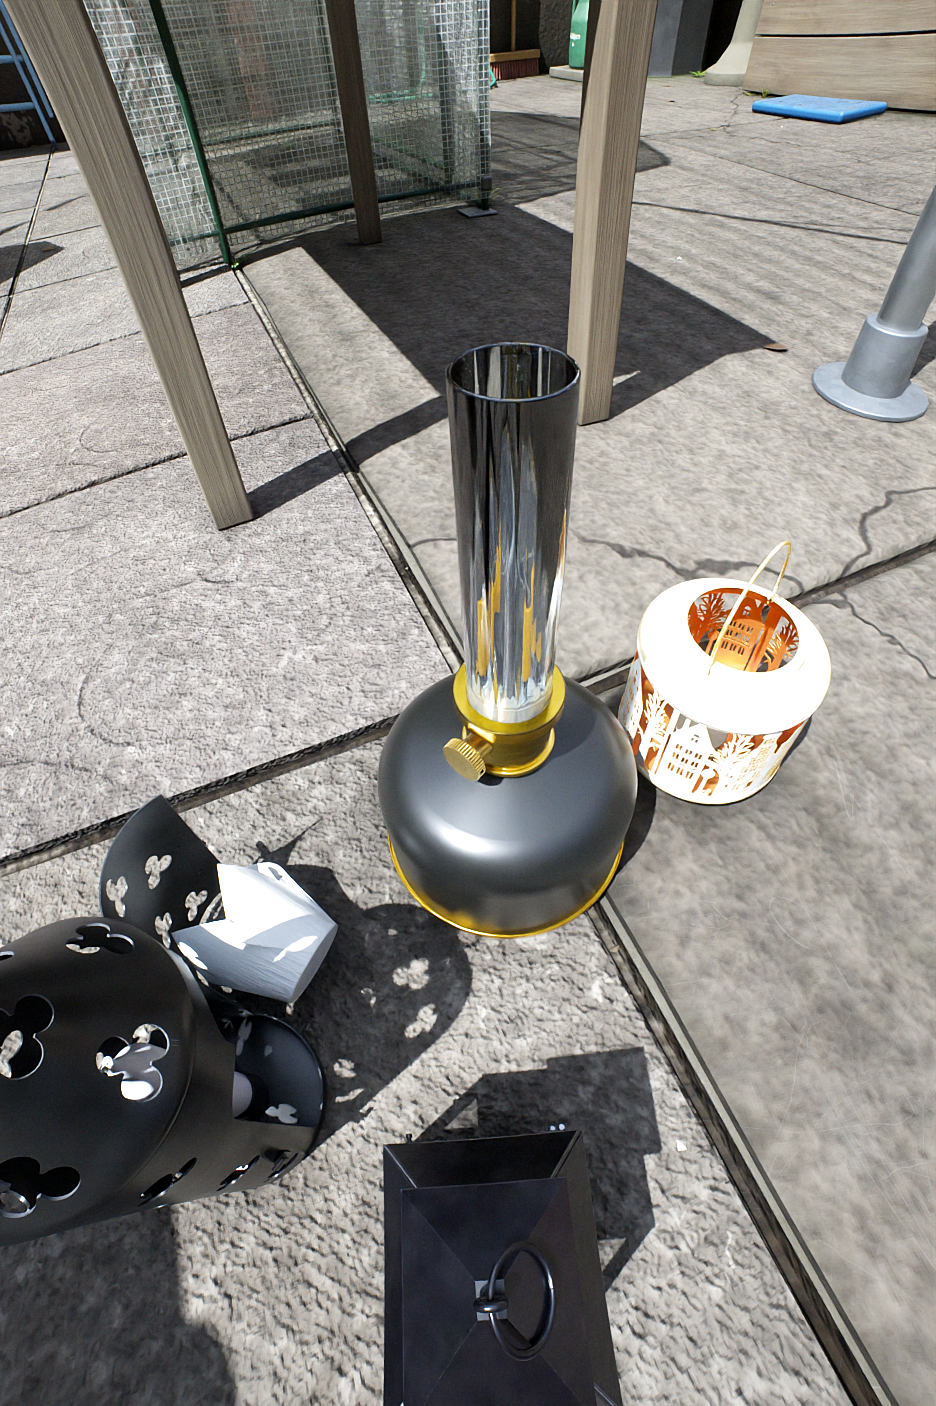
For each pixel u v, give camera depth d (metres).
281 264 1.161
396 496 0.644
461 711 0.296
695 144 1.755
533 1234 0.166
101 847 0.421
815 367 0.796
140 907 0.313
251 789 0.445
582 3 2.686
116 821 0.440
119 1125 0.154
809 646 0.359
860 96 1.996
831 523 0.588
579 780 0.328
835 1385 0.243
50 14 0.329
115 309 1.088
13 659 0.538
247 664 0.516
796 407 0.727
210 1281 0.271
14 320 1.113
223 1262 0.275
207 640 0.535
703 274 1.021
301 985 0.337
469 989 0.355
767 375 0.781
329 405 0.775
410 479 0.659
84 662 0.529
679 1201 0.281
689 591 0.392
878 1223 0.270
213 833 0.425
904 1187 0.277
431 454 0.689
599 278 0.578
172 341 0.478
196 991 0.197
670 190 1.403
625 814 0.332
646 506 0.614
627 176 0.512
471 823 0.319
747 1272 0.263
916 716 0.448
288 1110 0.316
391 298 0.991
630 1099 0.312
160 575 0.593
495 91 2.723
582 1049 0.330
